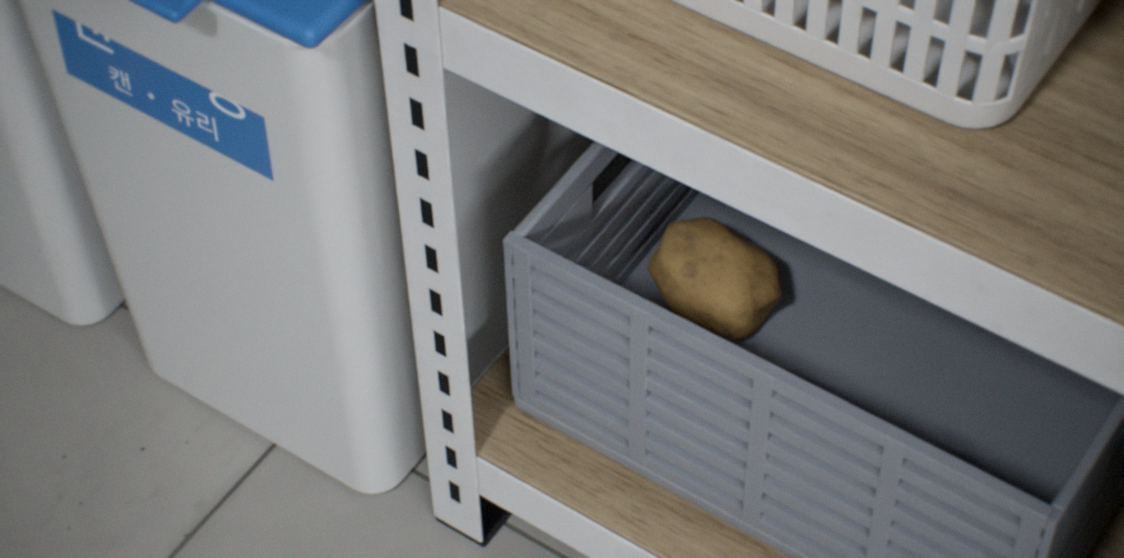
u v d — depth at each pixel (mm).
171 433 1443
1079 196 932
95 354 1487
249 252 1251
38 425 1450
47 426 1449
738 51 993
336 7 1044
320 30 1037
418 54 1049
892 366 1327
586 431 1294
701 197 1419
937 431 1296
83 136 1273
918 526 1153
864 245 950
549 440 1311
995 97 967
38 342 1495
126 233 1334
